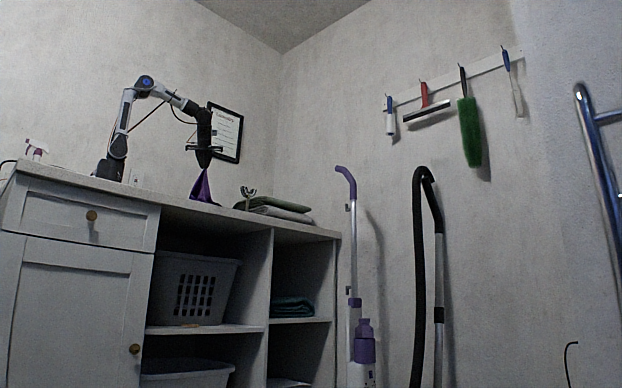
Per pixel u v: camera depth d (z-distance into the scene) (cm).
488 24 171.9
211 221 152.3
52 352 91.7
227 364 151.7
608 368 62.4
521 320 128.6
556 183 78.7
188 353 176.3
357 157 204.2
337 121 223.3
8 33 146.1
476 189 154.3
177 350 172.6
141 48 197.2
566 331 117.9
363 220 189.3
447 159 167.2
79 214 106.9
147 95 139.6
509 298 133.7
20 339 86.4
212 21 240.4
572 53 83.4
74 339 97.0
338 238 191.6
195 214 140.4
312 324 187.7
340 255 193.0
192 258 141.8
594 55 79.8
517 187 143.3
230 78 241.2
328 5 238.2
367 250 182.5
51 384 88.9
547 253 129.4
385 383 156.2
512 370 125.3
